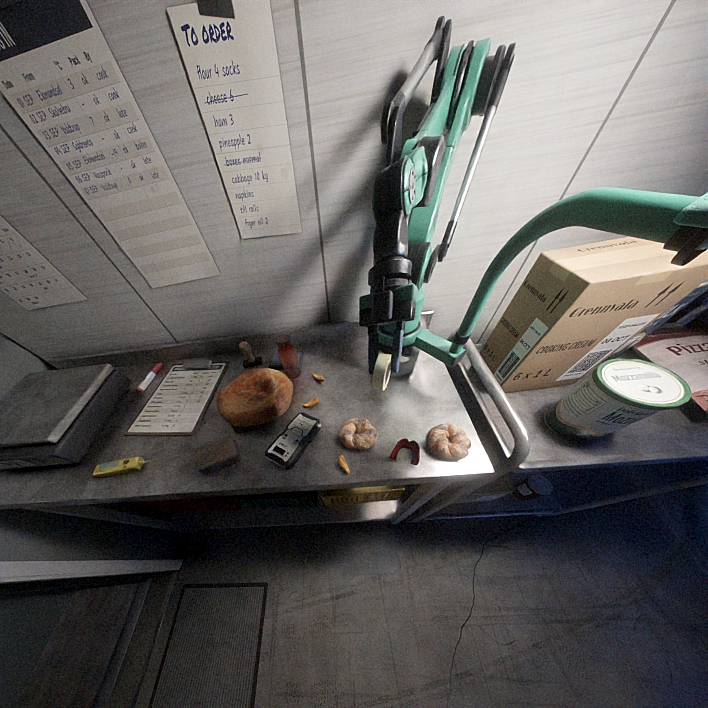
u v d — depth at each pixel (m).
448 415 0.454
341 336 0.630
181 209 0.408
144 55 0.285
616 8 0.266
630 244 0.353
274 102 0.315
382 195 0.209
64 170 0.364
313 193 0.396
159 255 0.467
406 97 0.235
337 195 0.398
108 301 0.549
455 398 0.475
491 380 0.443
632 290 0.325
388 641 0.924
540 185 0.394
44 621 0.794
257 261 0.483
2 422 0.490
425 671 0.864
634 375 0.356
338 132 0.340
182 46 0.279
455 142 0.294
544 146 0.356
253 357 0.613
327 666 0.906
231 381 0.600
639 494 0.679
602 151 0.362
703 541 0.970
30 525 0.651
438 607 0.963
